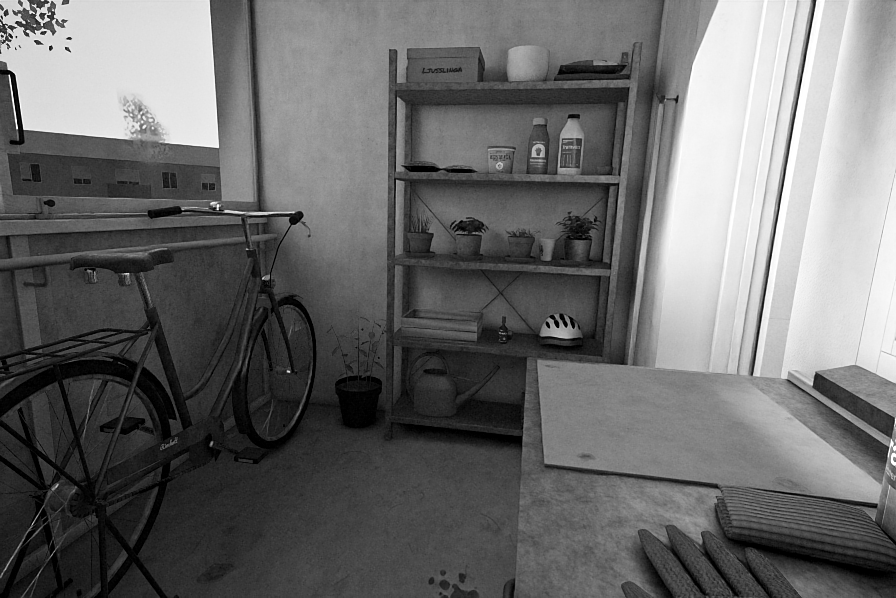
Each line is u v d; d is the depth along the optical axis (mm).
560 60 2305
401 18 2396
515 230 2479
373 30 2429
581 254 2215
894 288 690
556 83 2023
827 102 1579
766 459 577
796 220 1650
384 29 2419
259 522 1801
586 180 2069
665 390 784
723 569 390
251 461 1819
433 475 2138
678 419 677
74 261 1313
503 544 1722
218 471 2126
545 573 391
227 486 2018
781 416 701
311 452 2302
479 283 2560
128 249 1717
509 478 2135
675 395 765
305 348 2805
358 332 2500
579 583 382
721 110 1698
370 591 1500
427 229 2369
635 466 549
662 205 1943
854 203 786
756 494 470
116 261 1301
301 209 2660
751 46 1651
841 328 795
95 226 1665
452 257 2399
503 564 1627
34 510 1567
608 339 2168
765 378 871
